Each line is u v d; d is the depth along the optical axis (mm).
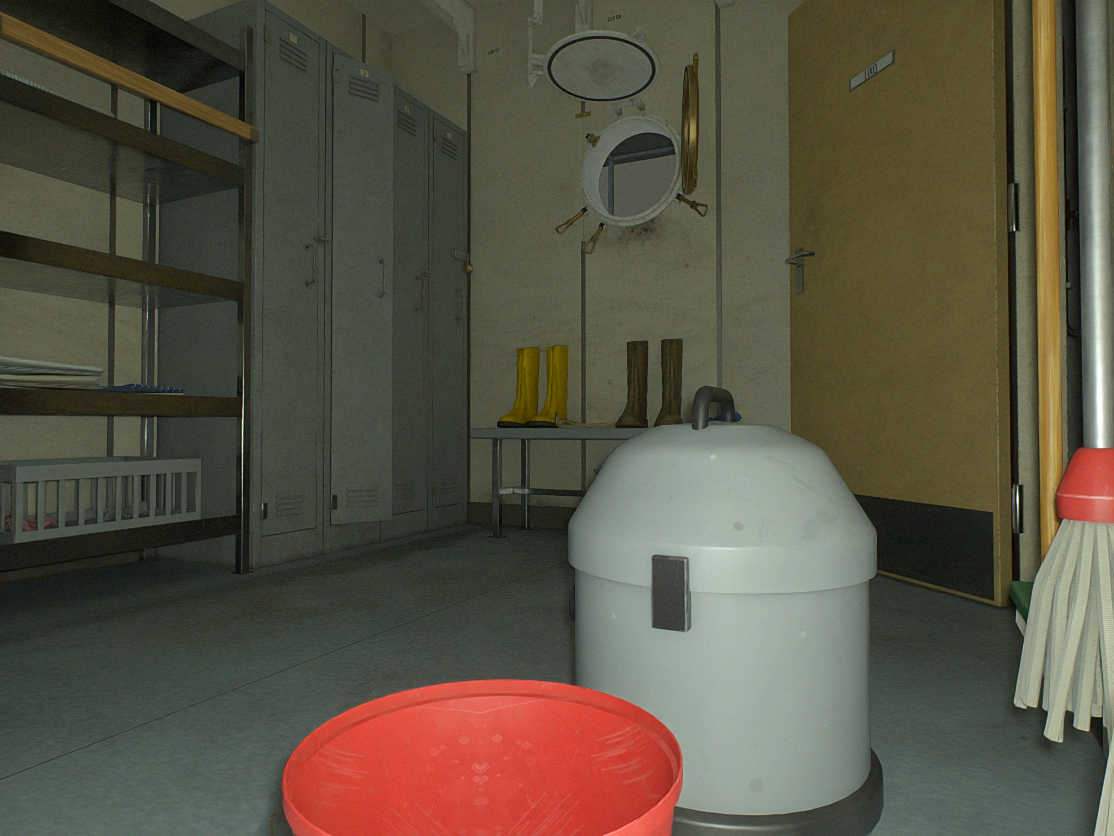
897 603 1850
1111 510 575
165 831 809
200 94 2439
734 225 2880
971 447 1860
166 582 2108
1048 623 601
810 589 679
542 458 3243
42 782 921
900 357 2101
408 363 3001
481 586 2052
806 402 2533
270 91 2370
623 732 561
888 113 2153
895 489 2118
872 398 2213
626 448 803
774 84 2820
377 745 564
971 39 1866
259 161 2327
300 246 2480
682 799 688
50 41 1726
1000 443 1786
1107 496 576
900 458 2100
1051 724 575
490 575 2204
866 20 2247
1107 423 594
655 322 3019
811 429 2505
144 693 1229
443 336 3226
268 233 2357
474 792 599
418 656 1426
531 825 596
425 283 3110
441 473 3202
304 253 2495
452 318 3290
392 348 2910
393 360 2915
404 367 2978
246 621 1684
